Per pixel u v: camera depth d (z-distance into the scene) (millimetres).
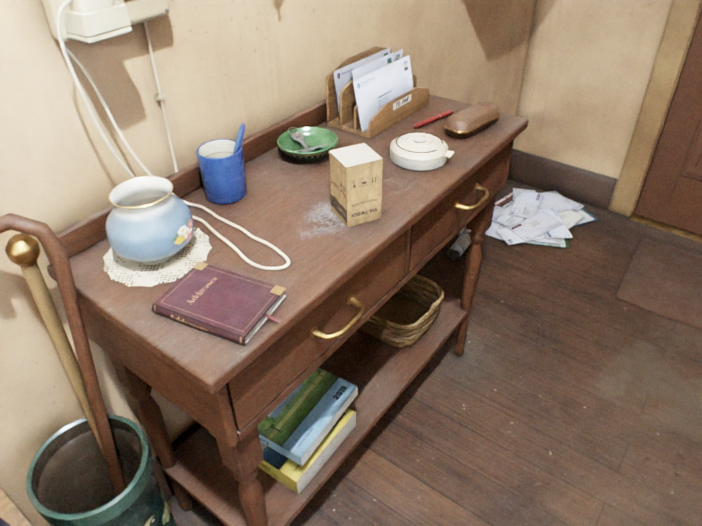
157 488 1012
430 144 1072
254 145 1102
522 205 2389
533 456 1436
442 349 1749
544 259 2116
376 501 1344
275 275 815
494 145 1154
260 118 1152
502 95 2218
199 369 671
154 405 1083
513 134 1212
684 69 1954
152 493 979
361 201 895
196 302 745
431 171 1065
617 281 2005
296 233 902
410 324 1414
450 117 1178
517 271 2059
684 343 1749
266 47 1090
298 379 868
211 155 985
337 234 898
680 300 1906
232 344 704
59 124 809
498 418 1535
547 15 2154
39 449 940
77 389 900
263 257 851
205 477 1183
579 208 2390
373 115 1205
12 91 737
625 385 1618
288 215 945
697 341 1755
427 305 1588
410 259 1057
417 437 1490
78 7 694
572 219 2310
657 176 2206
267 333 720
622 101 2143
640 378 1638
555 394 1598
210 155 983
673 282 1985
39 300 789
